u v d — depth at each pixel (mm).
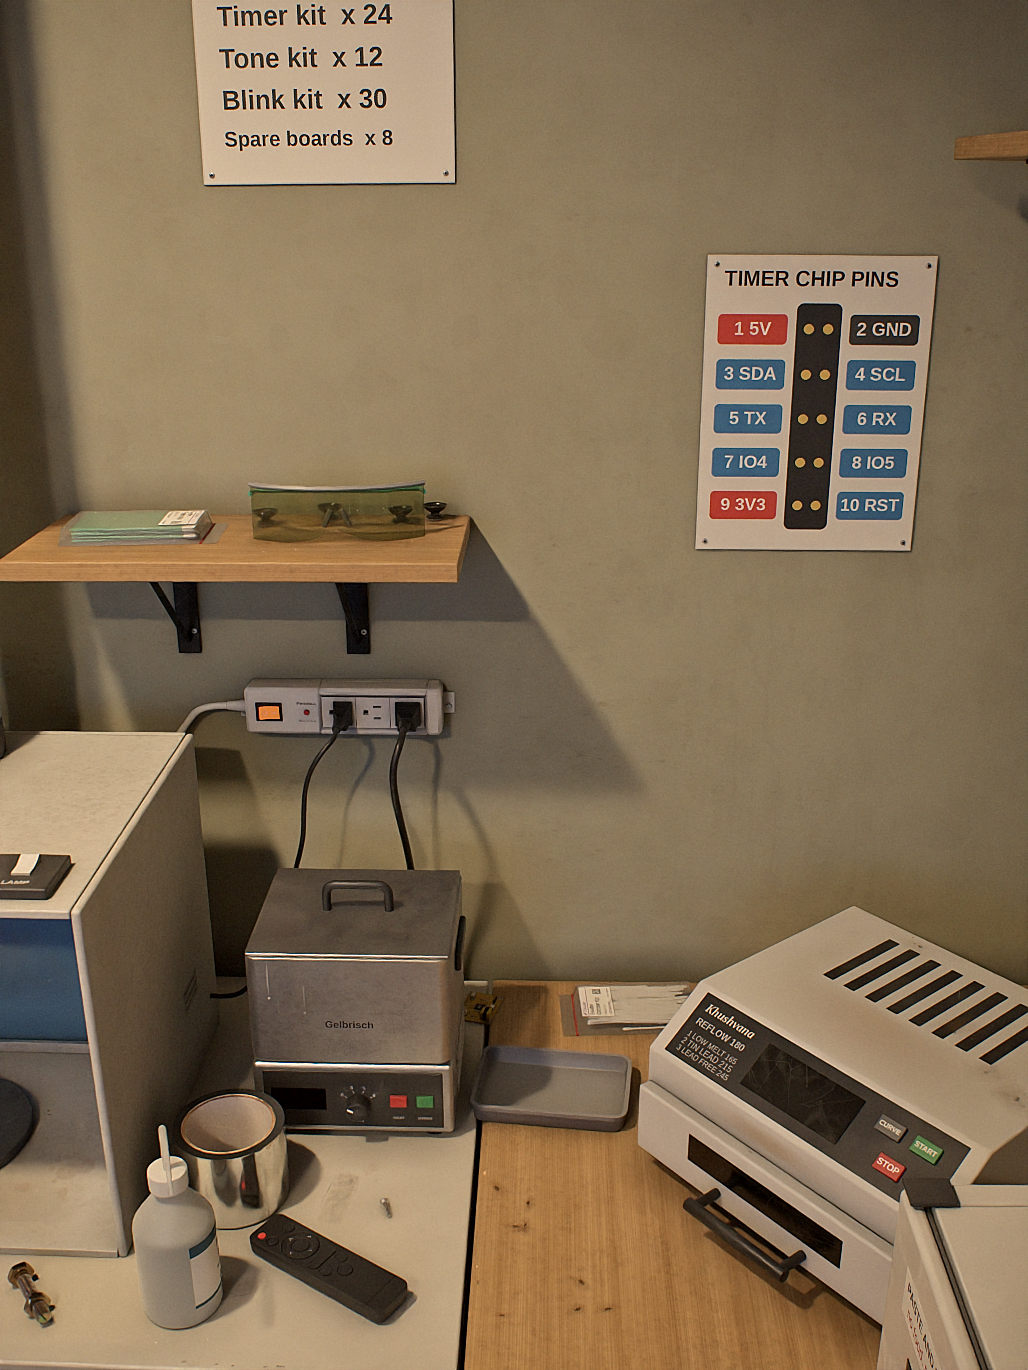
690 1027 1226
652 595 1419
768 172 1272
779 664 1441
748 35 1231
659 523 1392
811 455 1360
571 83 1250
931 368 1330
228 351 1345
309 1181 1248
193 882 1375
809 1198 1090
